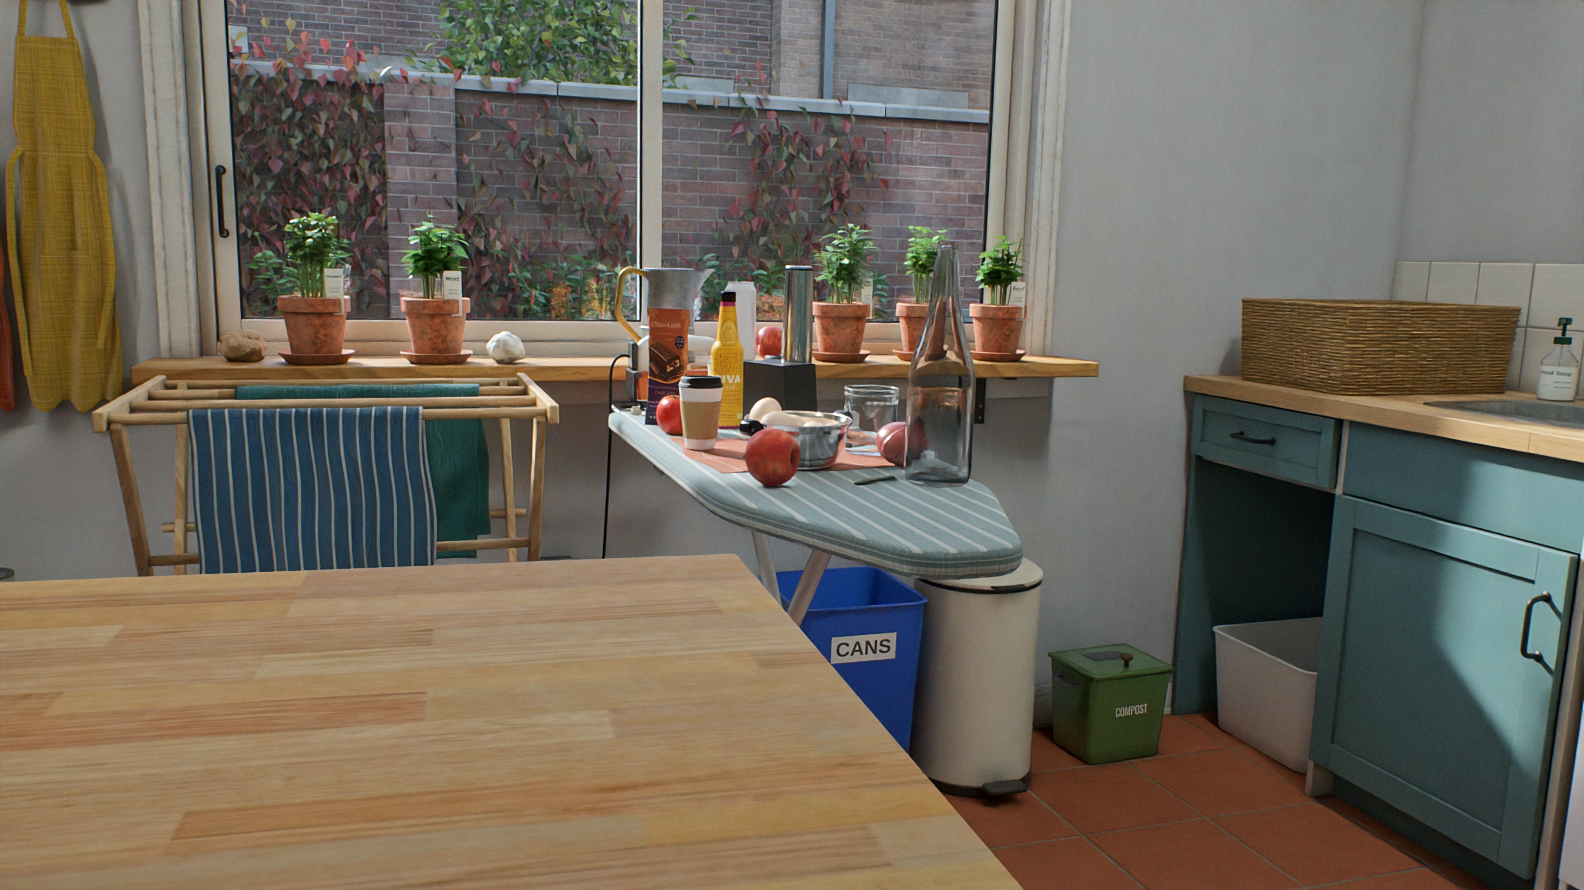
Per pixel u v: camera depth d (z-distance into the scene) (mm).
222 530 1730
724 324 2001
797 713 651
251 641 746
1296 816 2623
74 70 2164
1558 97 2753
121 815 517
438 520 2116
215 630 766
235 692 661
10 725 609
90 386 2253
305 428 1749
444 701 655
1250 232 3049
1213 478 3101
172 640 744
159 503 2367
